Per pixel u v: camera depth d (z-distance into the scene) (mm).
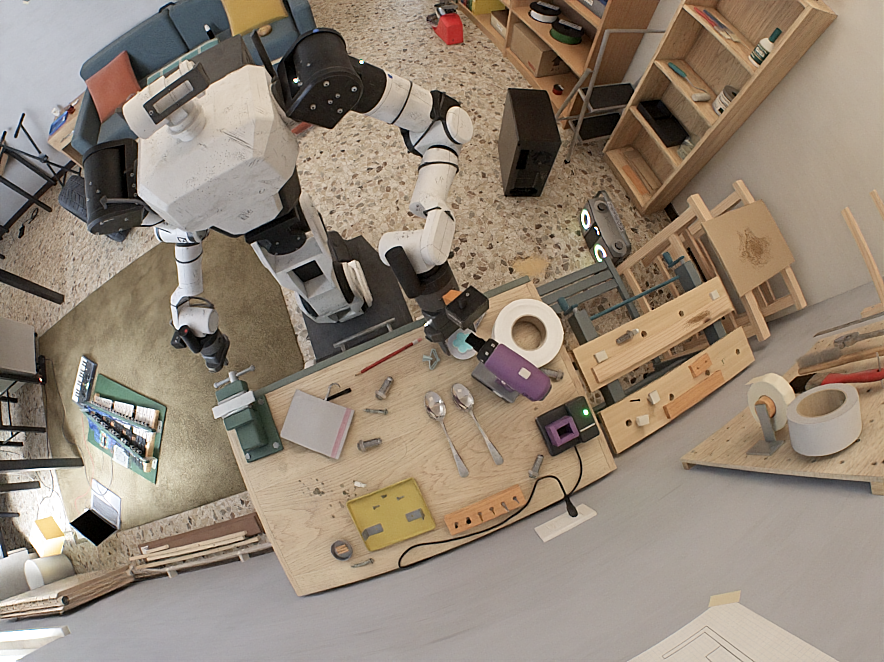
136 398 1653
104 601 1003
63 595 836
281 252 859
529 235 1897
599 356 973
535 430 844
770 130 1028
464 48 2212
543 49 1813
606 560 471
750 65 807
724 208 1323
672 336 984
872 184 686
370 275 1661
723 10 860
